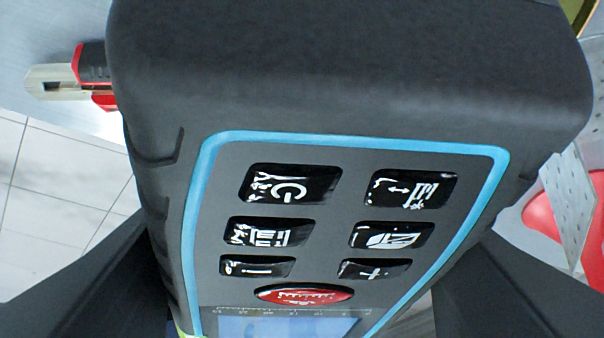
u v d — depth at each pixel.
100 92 0.269
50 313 0.060
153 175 0.052
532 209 0.444
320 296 0.081
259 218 0.059
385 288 0.082
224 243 0.066
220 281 0.078
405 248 0.067
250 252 0.068
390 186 0.053
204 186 0.053
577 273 2.707
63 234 2.350
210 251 0.068
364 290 0.083
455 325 0.085
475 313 0.076
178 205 0.057
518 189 0.056
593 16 0.263
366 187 0.054
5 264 2.628
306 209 0.058
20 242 2.406
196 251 0.068
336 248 0.068
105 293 0.069
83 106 0.303
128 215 2.228
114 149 1.827
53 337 0.055
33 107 0.299
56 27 0.250
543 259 0.568
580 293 0.061
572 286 0.063
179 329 0.110
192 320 0.096
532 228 0.483
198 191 0.054
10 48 0.257
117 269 0.074
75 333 0.059
